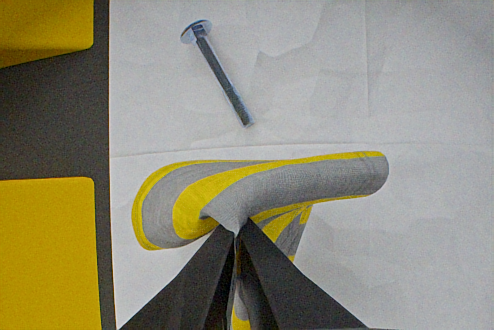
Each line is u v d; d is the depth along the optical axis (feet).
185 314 0.263
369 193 0.442
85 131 0.777
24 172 0.822
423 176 0.667
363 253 0.712
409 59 0.634
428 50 0.625
